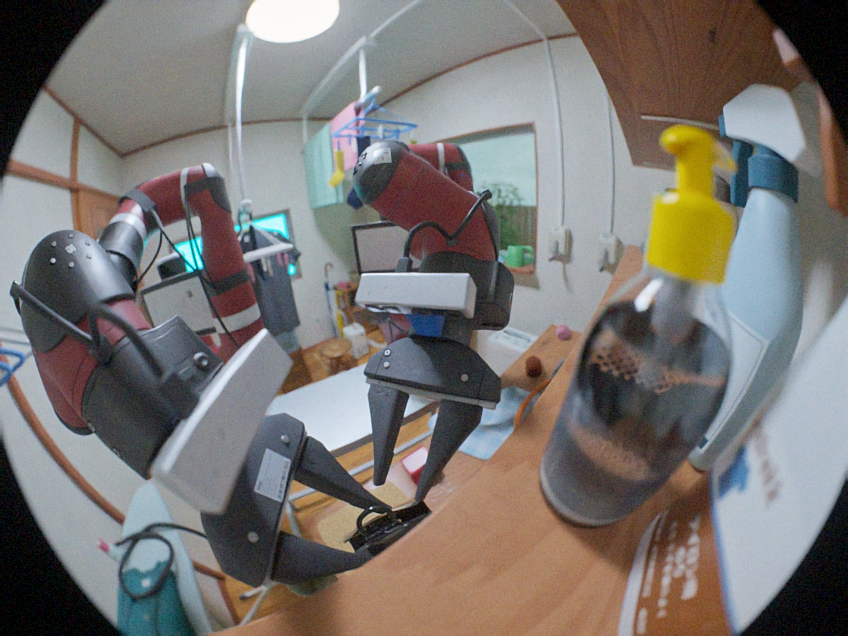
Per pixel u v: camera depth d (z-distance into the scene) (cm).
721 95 7.2
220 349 40.7
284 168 183.1
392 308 18.5
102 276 5.8
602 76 16.0
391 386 23.1
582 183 105.1
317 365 228.5
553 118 99.6
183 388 6.1
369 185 24.0
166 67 32.7
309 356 243.5
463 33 81.0
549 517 8.8
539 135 109.9
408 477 51.4
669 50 6.6
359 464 131.0
